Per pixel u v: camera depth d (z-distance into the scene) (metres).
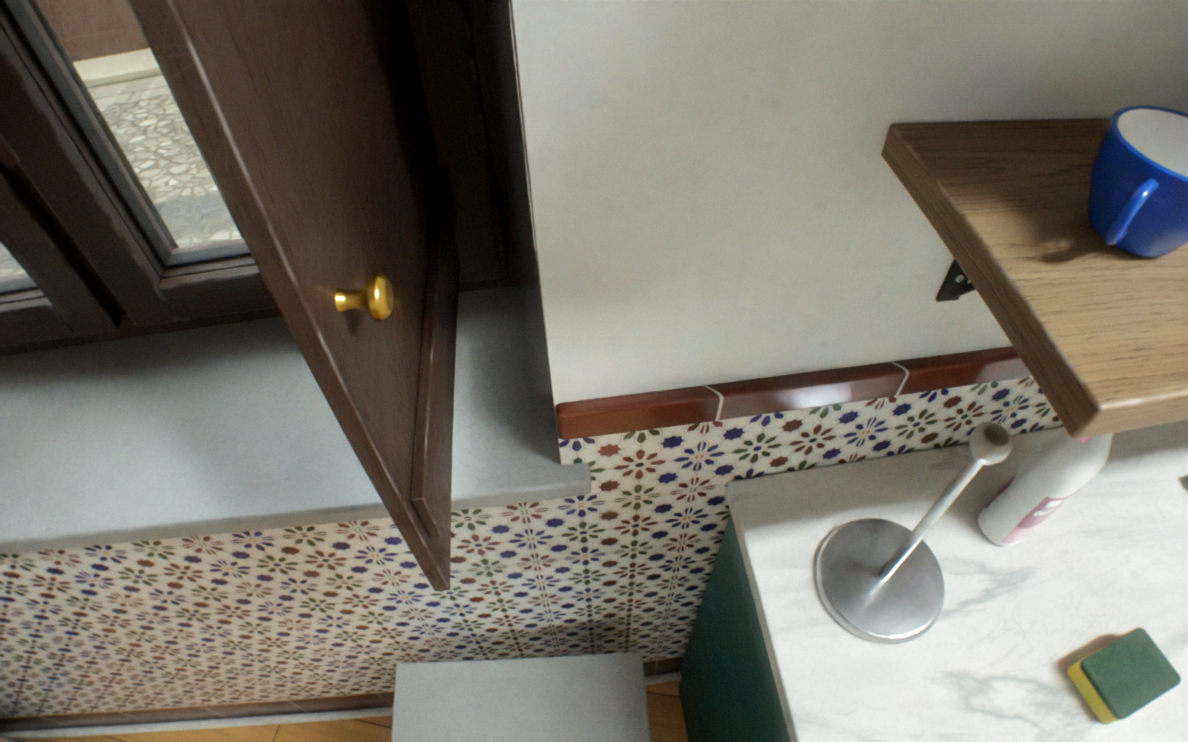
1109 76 0.426
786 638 0.670
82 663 1.058
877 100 0.427
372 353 0.384
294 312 0.285
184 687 1.212
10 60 0.537
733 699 0.910
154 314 0.800
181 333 0.857
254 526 0.694
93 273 0.760
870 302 0.589
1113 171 0.329
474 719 0.988
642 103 0.412
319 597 0.921
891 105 0.431
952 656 0.646
